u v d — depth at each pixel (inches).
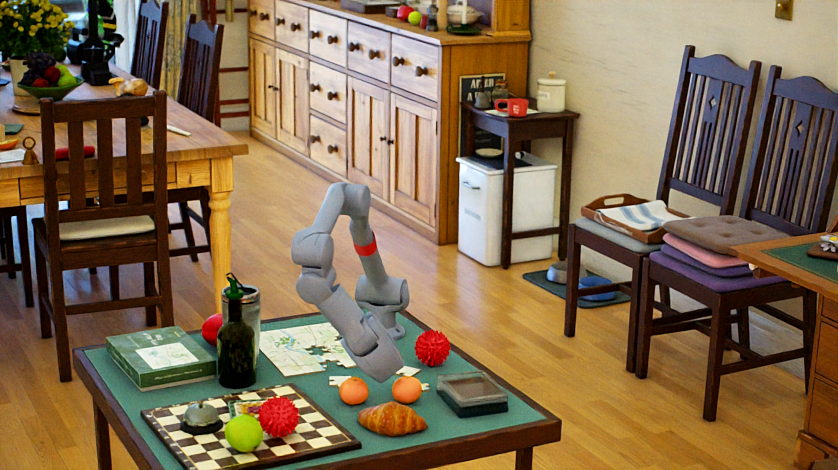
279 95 313.10
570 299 202.42
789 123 186.70
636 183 222.13
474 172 235.69
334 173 288.92
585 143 234.21
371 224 261.22
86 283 223.27
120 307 184.40
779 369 193.89
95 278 225.90
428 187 250.27
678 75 207.94
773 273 140.55
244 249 243.66
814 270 139.23
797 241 149.39
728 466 163.04
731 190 191.44
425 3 260.71
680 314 193.63
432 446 100.27
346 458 98.01
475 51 240.30
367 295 120.56
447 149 243.43
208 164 189.57
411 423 101.63
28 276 209.70
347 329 104.33
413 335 122.60
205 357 111.54
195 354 112.12
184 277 227.52
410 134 253.10
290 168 303.68
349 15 268.46
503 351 198.28
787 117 181.66
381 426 101.28
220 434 99.99
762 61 189.91
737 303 172.10
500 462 162.91
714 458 165.13
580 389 185.22
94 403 116.28
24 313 208.52
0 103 216.33
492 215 233.56
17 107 208.07
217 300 197.35
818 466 163.37
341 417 104.92
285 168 303.59
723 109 199.31
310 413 104.13
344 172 284.10
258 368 114.08
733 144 198.38
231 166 190.99
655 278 182.82
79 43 251.72
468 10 251.08
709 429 173.37
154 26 243.66
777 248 146.53
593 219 197.05
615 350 199.74
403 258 240.68
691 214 209.93
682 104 201.56
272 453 97.18
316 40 288.58
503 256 235.24
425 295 221.59
